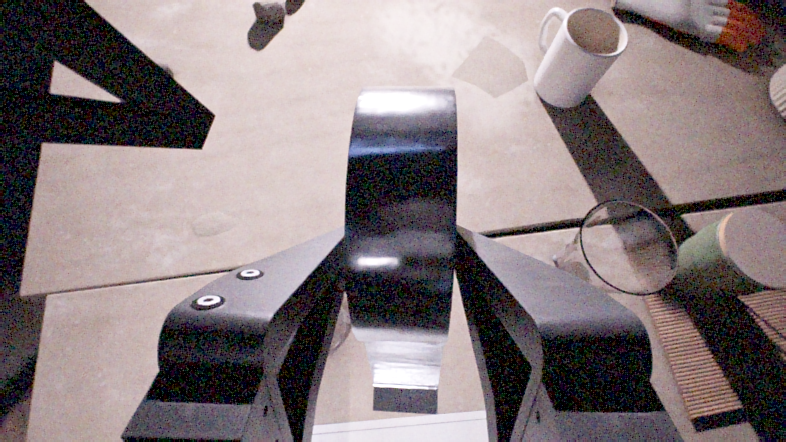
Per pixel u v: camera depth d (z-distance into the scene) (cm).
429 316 12.5
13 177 122.7
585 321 7.3
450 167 11.5
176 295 41.7
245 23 56.0
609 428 6.4
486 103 54.7
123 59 8.4
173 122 9.8
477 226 47.8
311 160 49.0
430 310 12.3
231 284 8.7
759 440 41.7
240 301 7.9
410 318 12.7
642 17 63.9
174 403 6.8
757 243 39.2
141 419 6.5
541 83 54.4
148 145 9.4
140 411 6.6
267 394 7.5
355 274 11.9
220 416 6.6
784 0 68.8
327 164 49.0
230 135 49.3
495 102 54.9
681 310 45.8
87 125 8.2
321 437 38.1
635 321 7.2
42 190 44.5
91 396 37.7
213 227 44.7
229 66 53.1
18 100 7.2
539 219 48.9
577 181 51.4
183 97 9.8
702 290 43.5
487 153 51.7
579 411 6.7
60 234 42.9
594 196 50.8
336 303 12.4
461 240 12.8
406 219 11.4
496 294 9.5
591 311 7.6
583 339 7.1
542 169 51.6
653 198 51.5
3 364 104.0
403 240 11.5
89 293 41.0
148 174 46.4
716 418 42.1
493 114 54.1
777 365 44.5
